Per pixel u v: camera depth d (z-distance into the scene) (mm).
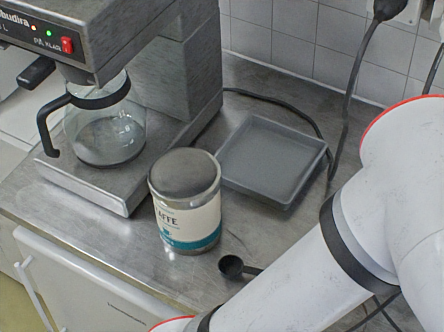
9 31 935
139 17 941
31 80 929
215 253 1121
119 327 1285
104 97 1064
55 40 890
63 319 1462
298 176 1217
